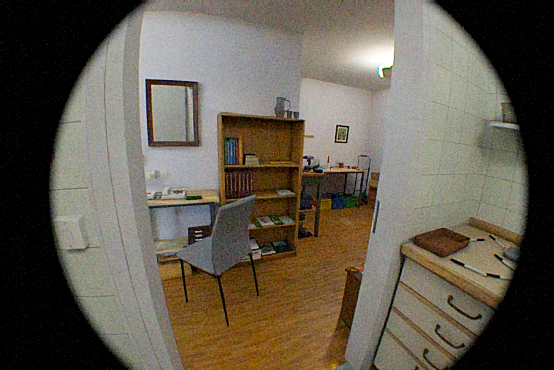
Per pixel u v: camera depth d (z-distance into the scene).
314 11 1.618
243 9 1.614
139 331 0.530
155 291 0.573
